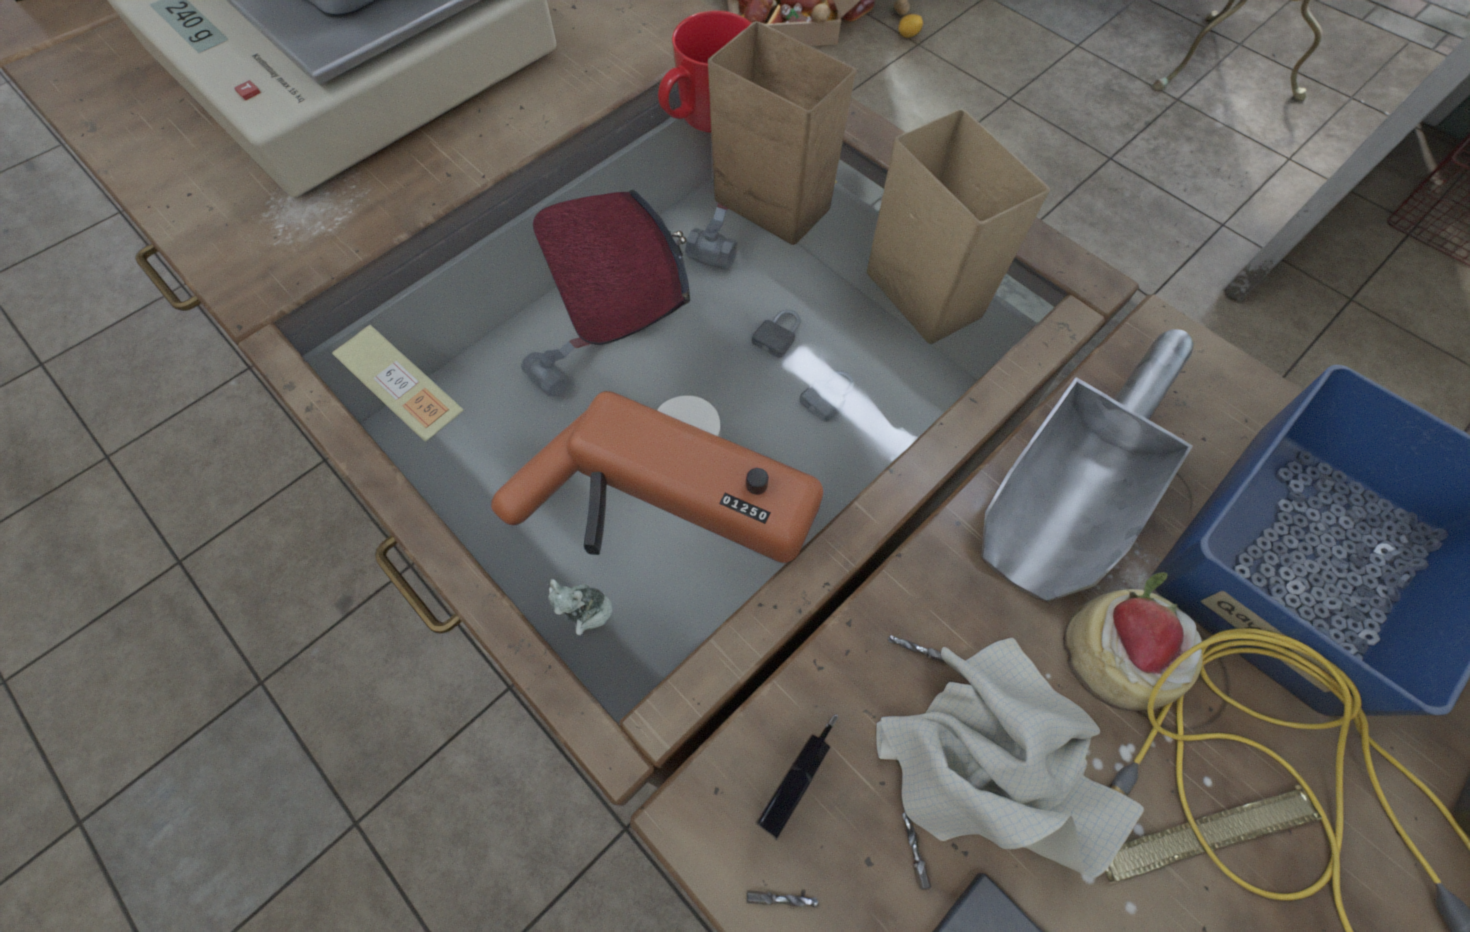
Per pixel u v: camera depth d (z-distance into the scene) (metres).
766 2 2.172
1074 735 0.464
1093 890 0.465
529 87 0.795
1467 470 0.524
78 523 1.559
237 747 1.364
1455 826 0.480
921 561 0.560
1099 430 0.597
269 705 1.396
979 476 0.591
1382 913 0.462
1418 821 0.484
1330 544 0.558
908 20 2.196
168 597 1.489
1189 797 0.489
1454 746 0.504
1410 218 1.924
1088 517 0.568
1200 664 0.490
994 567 0.551
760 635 0.536
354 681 1.415
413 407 0.621
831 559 0.561
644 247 0.683
